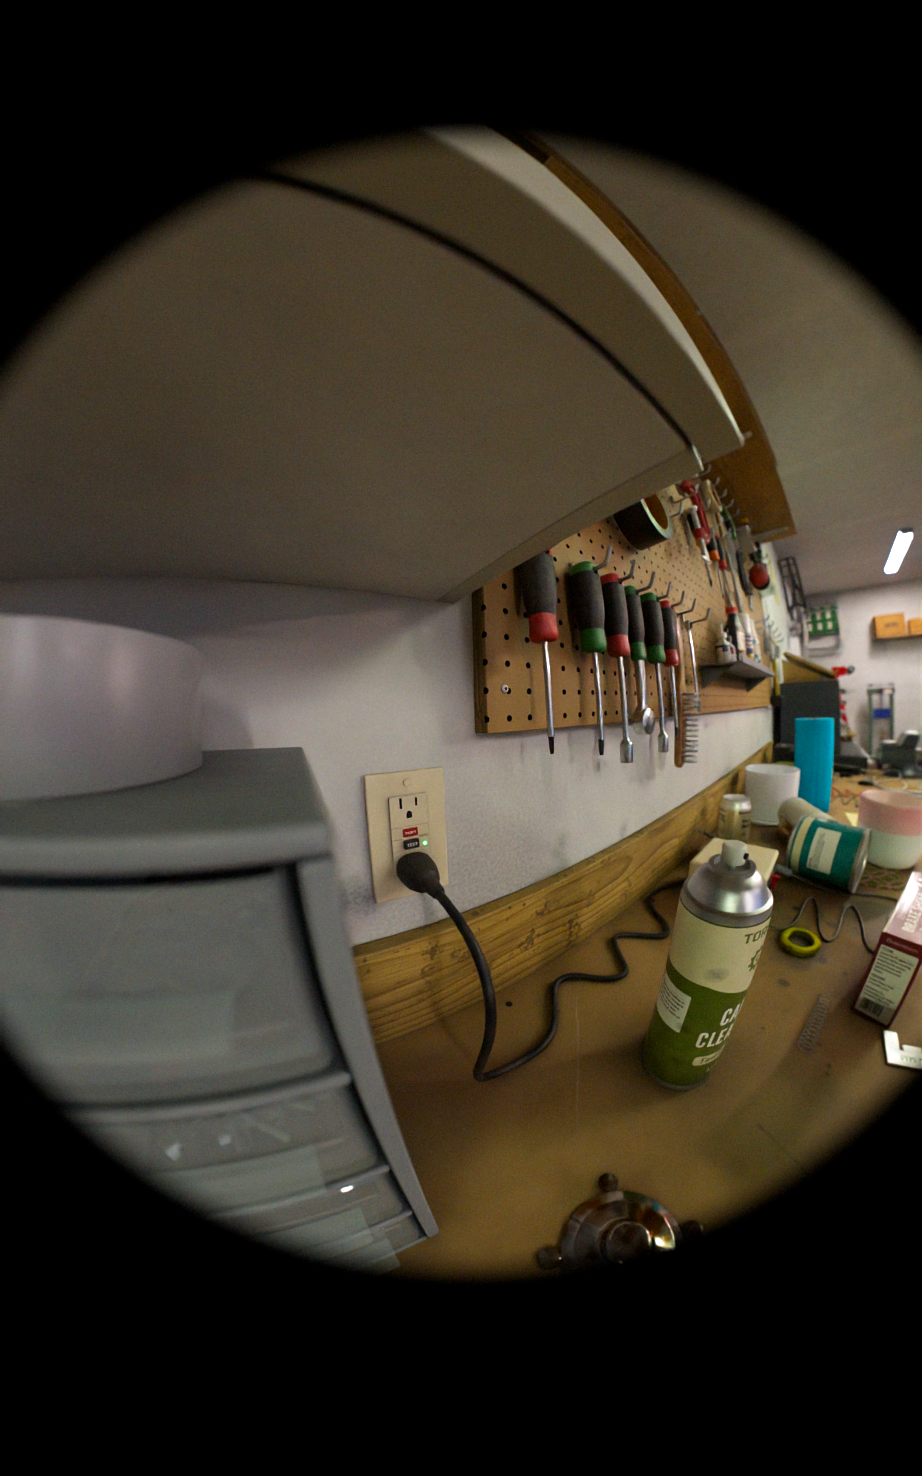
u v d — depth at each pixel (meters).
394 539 0.164
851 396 0.643
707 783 0.638
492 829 0.301
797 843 0.360
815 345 0.516
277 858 0.050
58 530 0.079
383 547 0.172
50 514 0.068
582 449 0.096
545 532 0.161
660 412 0.076
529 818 0.327
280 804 0.065
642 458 0.097
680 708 0.450
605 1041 0.196
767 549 1.870
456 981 0.249
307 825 0.054
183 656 0.089
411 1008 0.223
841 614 2.949
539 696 0.309
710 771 0.649
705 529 0.530
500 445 0.097
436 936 0.242
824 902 0.283
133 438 0.058
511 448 0.098
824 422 0.871
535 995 0.267
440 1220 0.058
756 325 0.565
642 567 0.446
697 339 0.358
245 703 0.193
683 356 0.052
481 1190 0.078
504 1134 0.120
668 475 0.104
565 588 0.338
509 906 0.286
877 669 2.565
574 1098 0.144
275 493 0.110
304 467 0.098
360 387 0.067
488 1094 0.156
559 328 0.050
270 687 0.203
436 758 0.272
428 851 0.256
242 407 0.064
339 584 0.220
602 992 0.258
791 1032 0.136
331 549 0.168
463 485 0.121
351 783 0.232
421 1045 0.206
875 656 2.579
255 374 0.054
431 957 0.238
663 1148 0.087
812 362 0.598
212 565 0.160
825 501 1.475
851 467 1.067
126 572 0.138
